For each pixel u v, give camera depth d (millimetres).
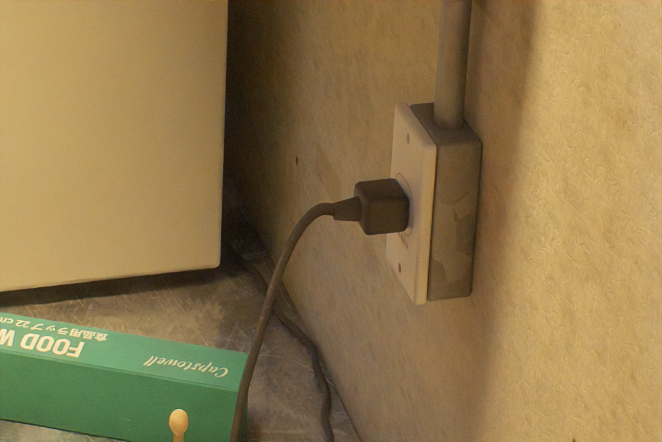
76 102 1452
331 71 1403
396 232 1141
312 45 1445
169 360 1355
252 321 1505
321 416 1393
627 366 956
